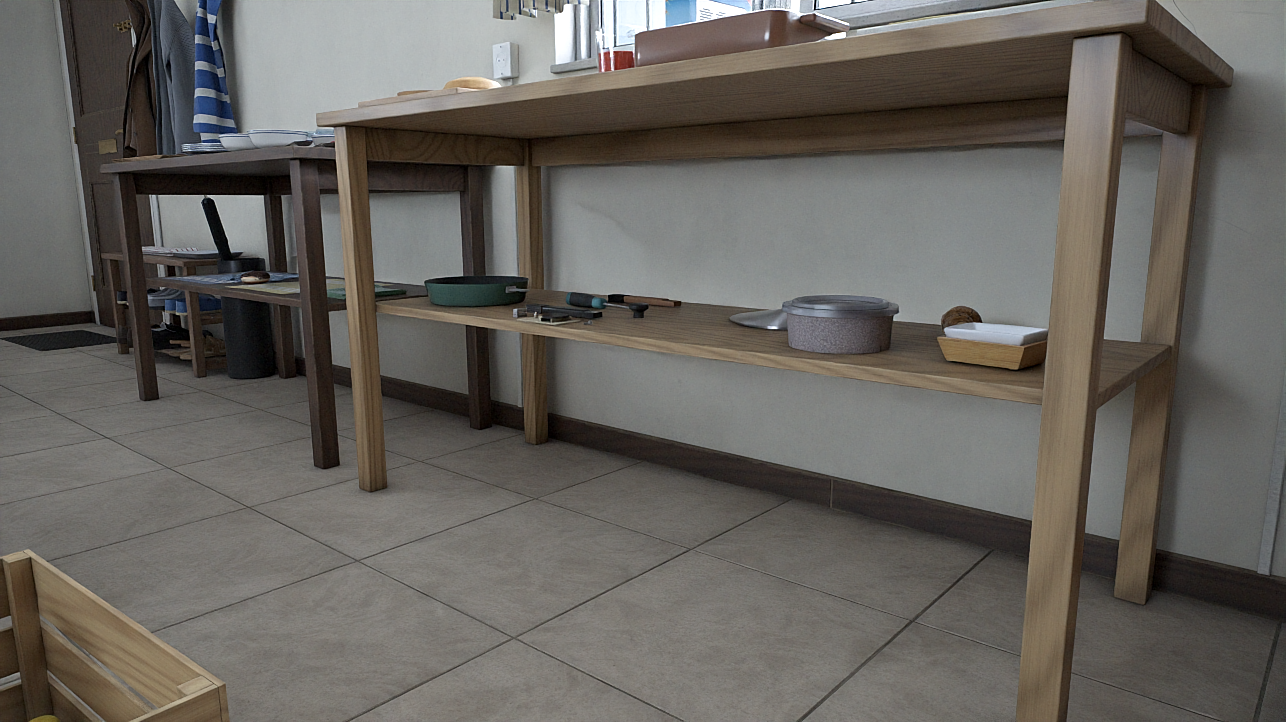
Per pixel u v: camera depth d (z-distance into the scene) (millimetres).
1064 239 929
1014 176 1523
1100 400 1001
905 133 1570
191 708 735
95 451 2329
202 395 3018
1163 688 1168
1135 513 1396
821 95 1366
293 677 1205
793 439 1910
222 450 2333
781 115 1668
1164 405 1346
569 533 1731
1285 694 1153
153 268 4190
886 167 1676
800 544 1670
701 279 2014
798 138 1715
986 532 1643
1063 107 1392
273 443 2400
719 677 1201
